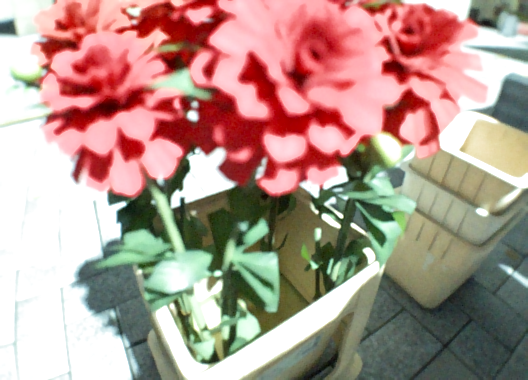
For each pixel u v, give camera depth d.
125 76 0.147
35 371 0.460
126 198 0.276
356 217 0.867
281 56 0.119
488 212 0.430
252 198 0.189
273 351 0.252
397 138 0.183
